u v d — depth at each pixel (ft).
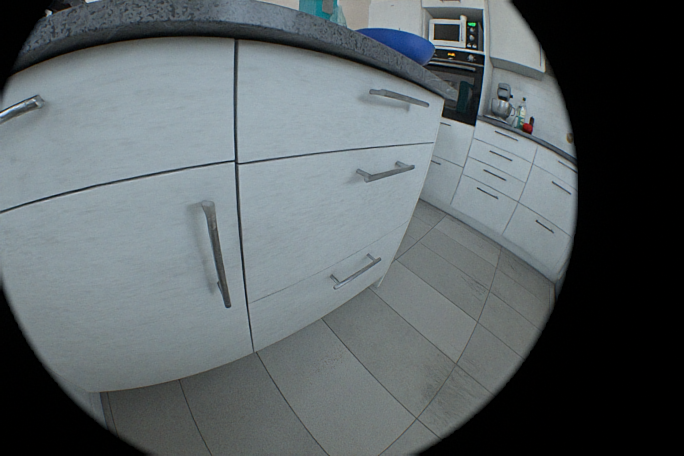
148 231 0.753
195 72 0.613
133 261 0.760
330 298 2.015
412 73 1.010
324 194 1.218
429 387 1.376
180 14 0.408
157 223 0.763
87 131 0.491
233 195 0.902
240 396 1.506
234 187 0.888
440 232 4.216
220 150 0.786
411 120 1.431
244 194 0.930
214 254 0.808
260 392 1.571
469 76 3.447
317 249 1.435
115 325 0.811
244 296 1.248
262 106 0.797
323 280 1.716
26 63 0.239
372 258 1.931
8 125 0.275
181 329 1.088
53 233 0.509
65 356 0.638
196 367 1.393
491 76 3.757
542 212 2.346
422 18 3.926
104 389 0.928
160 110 0.607
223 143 0.781
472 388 1.108
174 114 0.639
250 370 1.800
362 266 2.077
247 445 1.000
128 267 0.755
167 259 0.851
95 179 0.564
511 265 2.870
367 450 0.869
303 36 0.620
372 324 2.346
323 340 2.181
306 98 0.883
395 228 2.146
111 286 0.733
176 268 0.896
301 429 1.192
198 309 1.088
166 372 1.224
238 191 0.924
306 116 0.924
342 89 0.962
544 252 2.229
